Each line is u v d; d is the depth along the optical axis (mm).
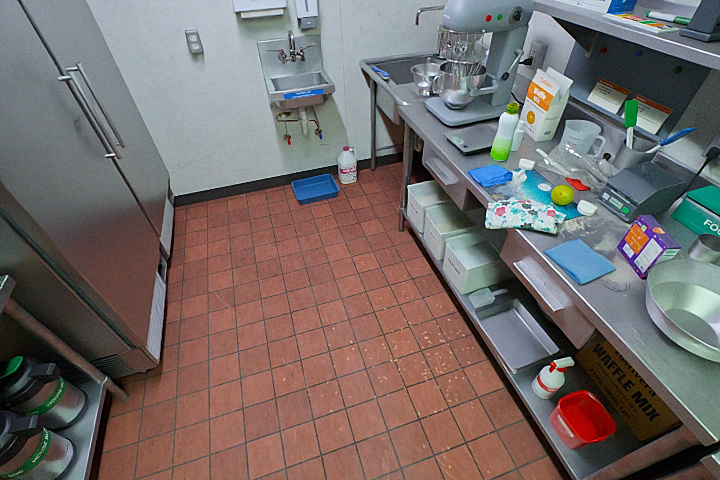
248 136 2511
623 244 1036
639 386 1239
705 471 755
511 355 1537
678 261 887
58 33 1394
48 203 1087
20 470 1099
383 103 2413
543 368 1363
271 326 1923
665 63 1195
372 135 2753
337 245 2365
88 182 1358
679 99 1180
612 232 1113
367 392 1654
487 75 1650
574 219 1162
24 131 1054
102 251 1339
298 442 1506
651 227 938
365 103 2623
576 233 1113
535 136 1525
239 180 2723
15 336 1260
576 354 1536
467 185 1357
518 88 1861
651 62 1236
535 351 1547
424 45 2468
